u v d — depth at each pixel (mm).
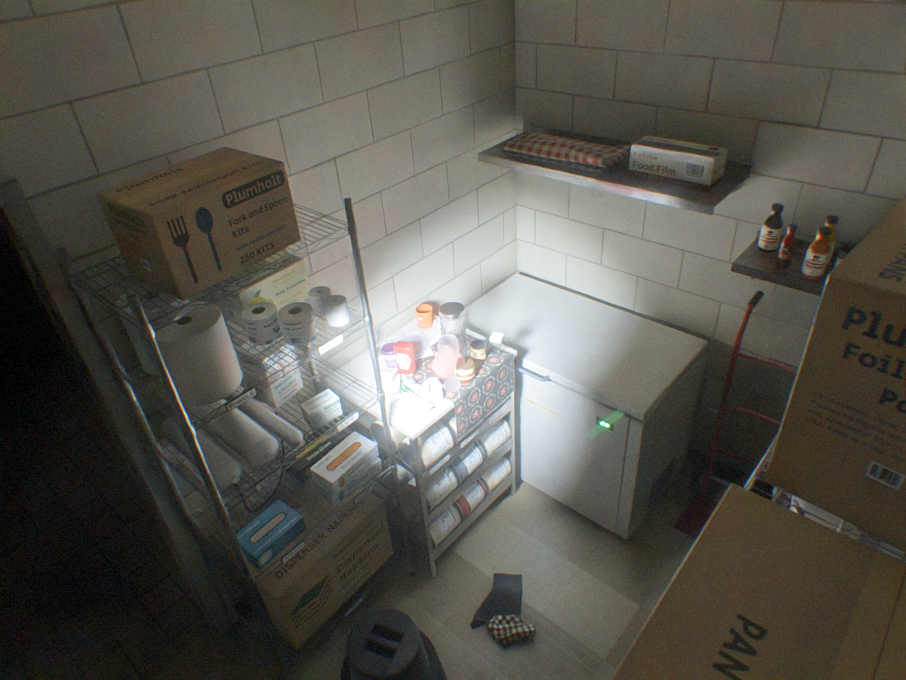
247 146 2068
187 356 1686
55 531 3301
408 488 2721
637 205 2866
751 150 2420
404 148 2602
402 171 2638
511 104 3035
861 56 2052
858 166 2204
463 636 2672
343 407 2862
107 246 1840
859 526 911
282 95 2101
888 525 877
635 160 2486
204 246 1602
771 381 2825
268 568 2166
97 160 1742
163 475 2256
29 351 4741
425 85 2571
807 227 2413
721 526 831
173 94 1835
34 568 3118
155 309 1797
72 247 1770
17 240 1702
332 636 2715
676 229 2791
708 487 3226
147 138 1822
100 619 2862
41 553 3191
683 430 3048
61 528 3315
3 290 4400
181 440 2059
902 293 738
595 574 2867
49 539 3260
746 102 2352
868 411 826
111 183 1790
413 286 2945
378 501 2622
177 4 1761
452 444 2624
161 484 2248
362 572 2673
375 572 2959
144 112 1792
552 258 3362
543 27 2768
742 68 2307
